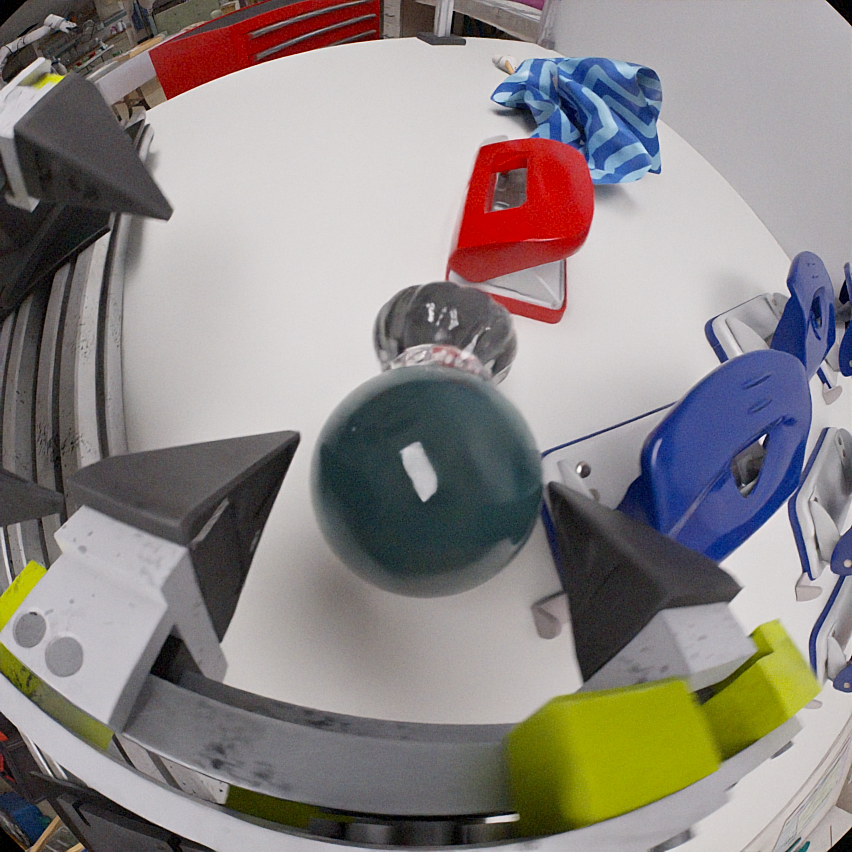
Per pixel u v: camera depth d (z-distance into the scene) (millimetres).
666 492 78
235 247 181
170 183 202
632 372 174
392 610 136
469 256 144
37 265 123
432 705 124
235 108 241
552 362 172
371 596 137
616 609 59
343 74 266
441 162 213
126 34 1750
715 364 183
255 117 232
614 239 204
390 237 188
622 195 222
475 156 165
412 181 204
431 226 192
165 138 227
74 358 114
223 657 53
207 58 432
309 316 170
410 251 185
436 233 191
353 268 180
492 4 483
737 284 210
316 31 533
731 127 218
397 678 127
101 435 129
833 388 176
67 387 110
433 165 211
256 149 213
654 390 172
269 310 170
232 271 176
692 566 56
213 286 173
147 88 1729
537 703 126
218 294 171
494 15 494
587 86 183
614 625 58
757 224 254
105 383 137
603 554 69
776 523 156
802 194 183
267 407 156
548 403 165
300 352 164
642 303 189
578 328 179
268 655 125
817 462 158
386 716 121
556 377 169
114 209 59
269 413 155
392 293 176
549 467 140
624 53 268
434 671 129
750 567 147
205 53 415
